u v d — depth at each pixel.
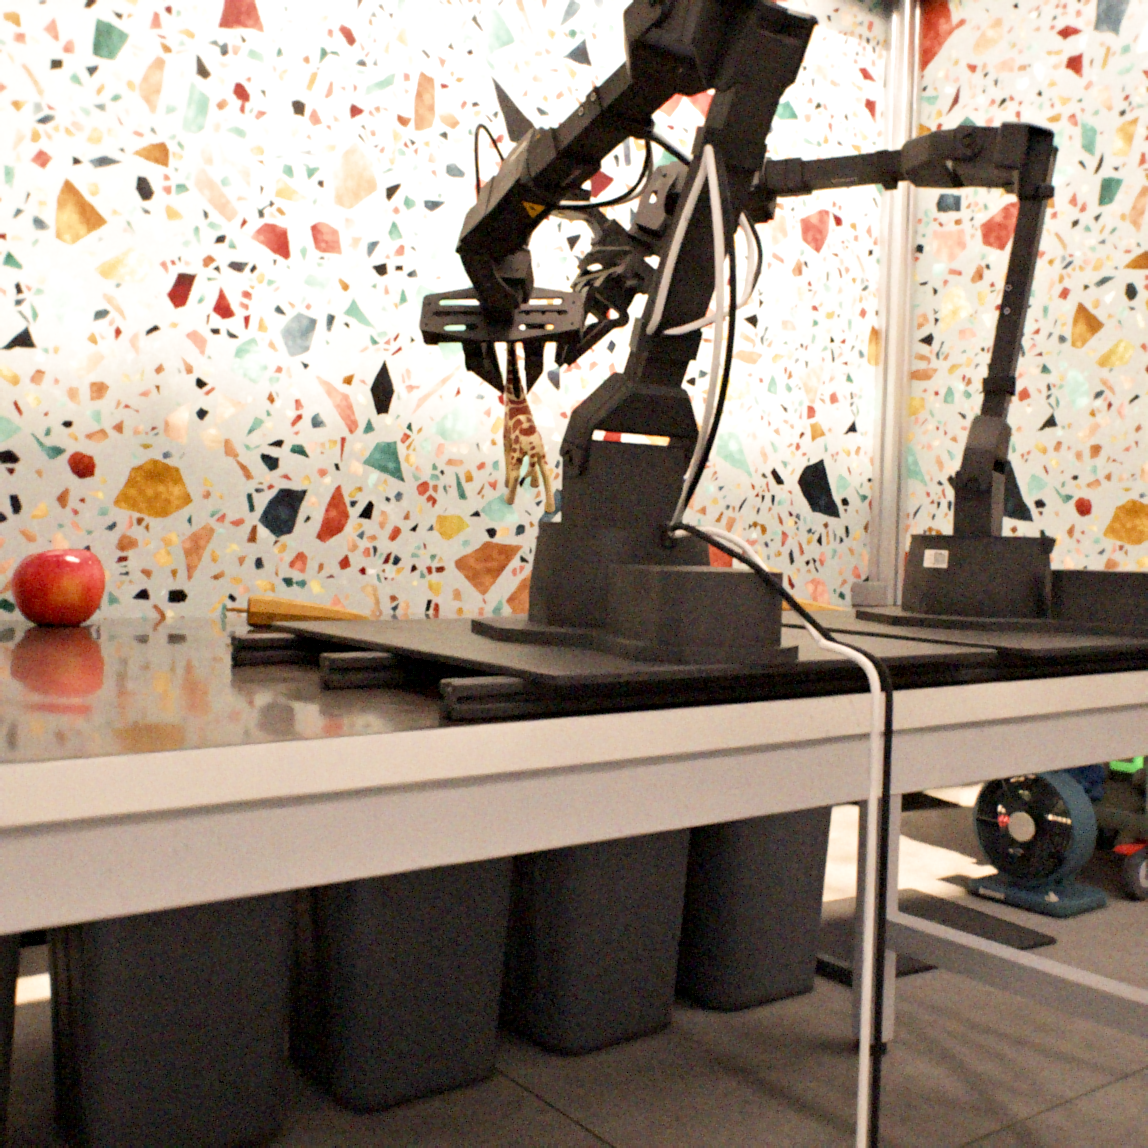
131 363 1.310
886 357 1.992
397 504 1.502
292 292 1.412
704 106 1.764
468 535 1.563
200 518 1.361
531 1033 2.007
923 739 0.898
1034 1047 2.039
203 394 1.357
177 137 1.329
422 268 1.509
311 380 1.430
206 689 0.772
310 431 1.432
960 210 1.920
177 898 0.580
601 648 0.805
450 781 0.665
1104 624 1.080
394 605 1.505
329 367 1.443
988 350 1.879
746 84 0.814
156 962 1.549
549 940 1.954
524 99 1.586
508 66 1.570
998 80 1.867
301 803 0.615
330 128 1.432
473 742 0.661
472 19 1.536
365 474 1.475
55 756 0.542
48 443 1.265
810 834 2.223
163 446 1.334
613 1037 1.995
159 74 1.315
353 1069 1.744
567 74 1.623
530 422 1.253
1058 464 1.787
